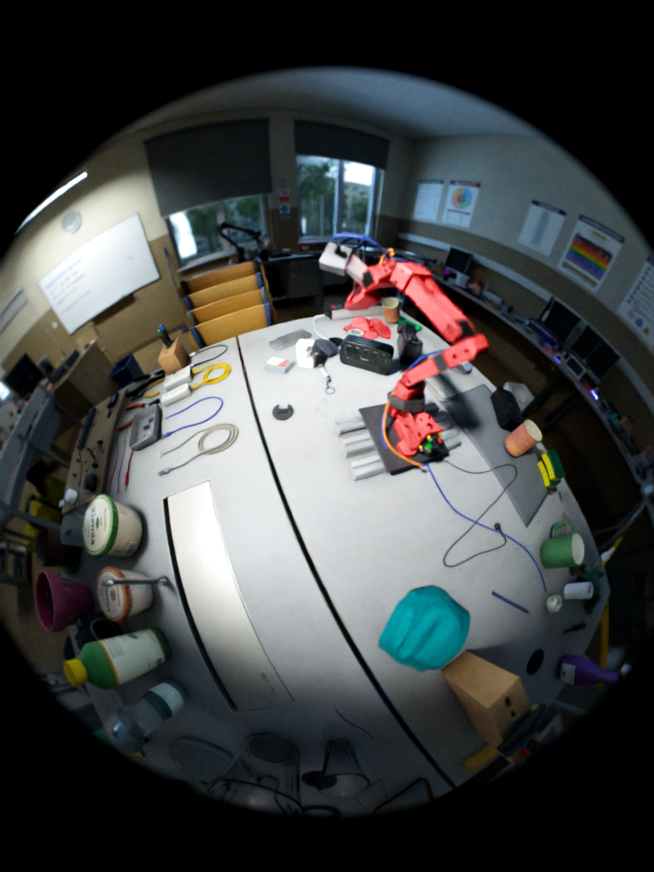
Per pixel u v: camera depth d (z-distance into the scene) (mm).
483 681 107
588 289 545
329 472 390
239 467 389
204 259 1740
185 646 188
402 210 1851
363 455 412
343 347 516
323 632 237
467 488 373
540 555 269
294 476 384
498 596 240
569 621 152
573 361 776
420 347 519
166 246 1252
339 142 742
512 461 407
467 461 408
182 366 537
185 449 405
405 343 528
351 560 305
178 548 290
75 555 207
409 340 511
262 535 322
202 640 203
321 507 354
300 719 133
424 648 185
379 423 410
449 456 414
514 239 932
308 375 537
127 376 1355
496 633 201
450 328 190
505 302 1528
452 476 388
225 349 620
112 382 1308
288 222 1711
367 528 335
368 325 657
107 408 462
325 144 755
